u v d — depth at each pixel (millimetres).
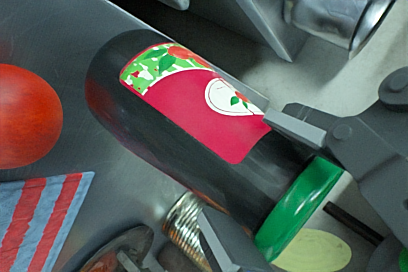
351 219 599
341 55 620
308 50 653
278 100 684
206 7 632
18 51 199
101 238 432
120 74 154
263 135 133
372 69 591
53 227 326
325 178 111
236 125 134
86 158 311
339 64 621
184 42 817
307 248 494
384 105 83
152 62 152
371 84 591
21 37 196
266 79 699
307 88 652
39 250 330
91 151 311
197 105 139
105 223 417
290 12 457
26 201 275
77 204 337
